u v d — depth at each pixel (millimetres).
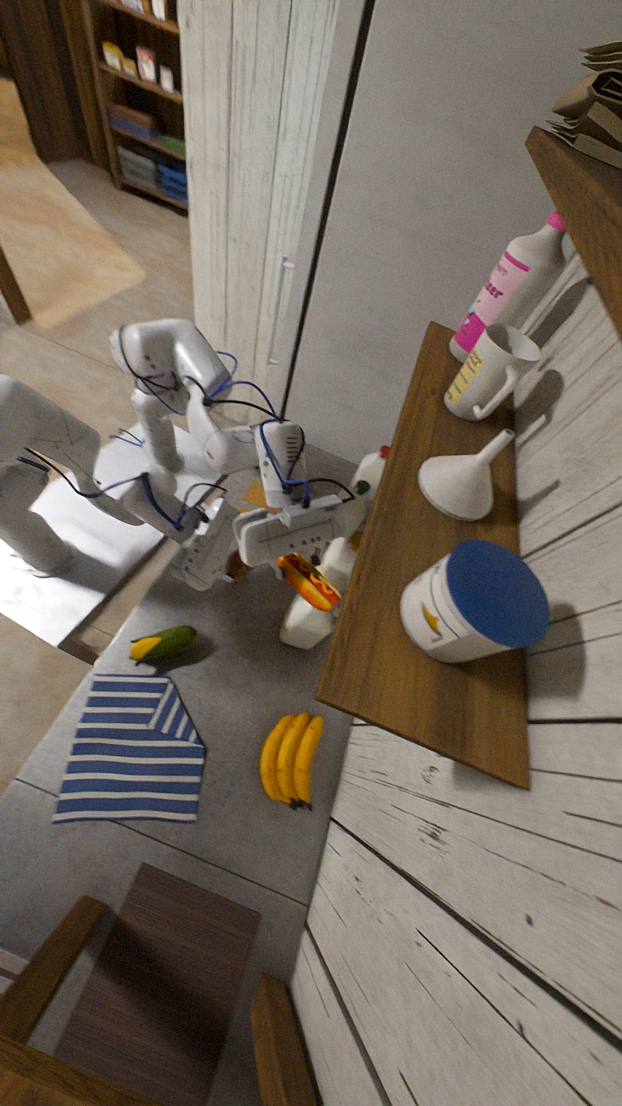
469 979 291
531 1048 232
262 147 1202
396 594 383
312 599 584
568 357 566
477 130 629
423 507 468
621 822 236
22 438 483
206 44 1062
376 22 578
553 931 246
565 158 281
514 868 292
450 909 361
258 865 621
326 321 986
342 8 578
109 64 3165
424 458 526
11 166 3549
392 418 1159
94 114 3719
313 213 804
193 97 1162
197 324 1825
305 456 1215
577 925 235
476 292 816
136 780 636
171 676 749
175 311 2830
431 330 784
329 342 1030
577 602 347
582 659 316
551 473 474
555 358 607
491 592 292
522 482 534
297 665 825
